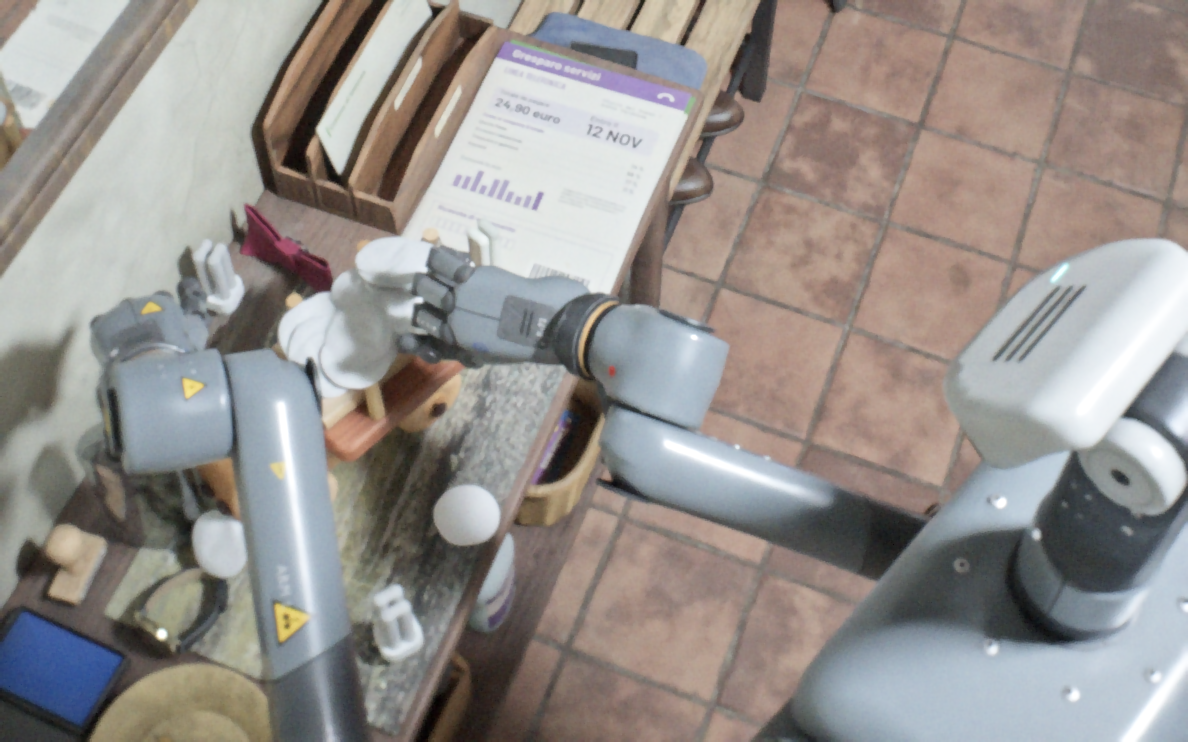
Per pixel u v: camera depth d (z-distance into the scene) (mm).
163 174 1569
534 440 1624
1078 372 739
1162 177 2803
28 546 1532
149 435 1101
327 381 1464
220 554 1502
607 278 1730
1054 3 3028
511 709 2257
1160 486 737
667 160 1826
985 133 2850
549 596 2156
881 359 2588
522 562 2173
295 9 1739
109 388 1126
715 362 1263
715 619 2337
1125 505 763
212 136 1643
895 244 2714
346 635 1110
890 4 3019
